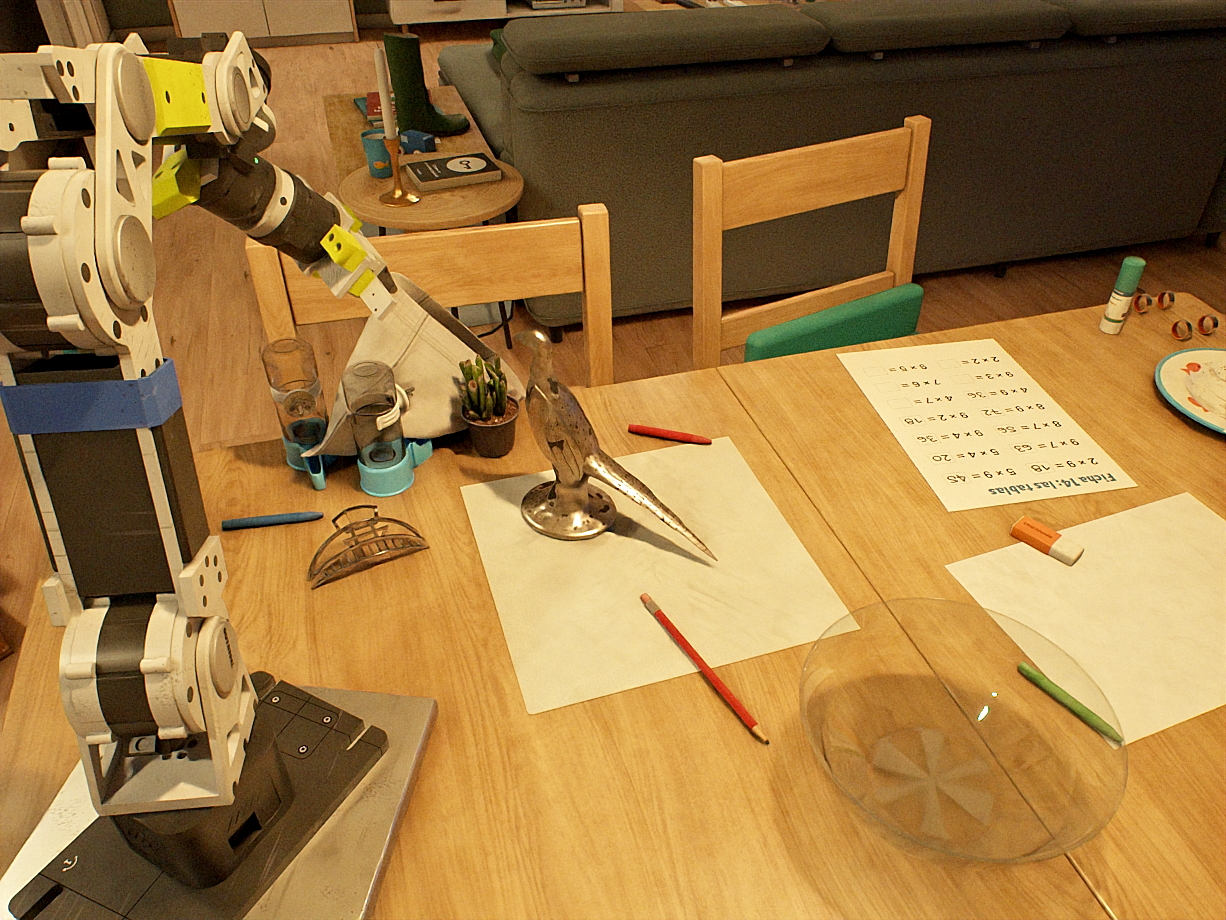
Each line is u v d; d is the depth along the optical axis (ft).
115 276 1.401
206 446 7.188
